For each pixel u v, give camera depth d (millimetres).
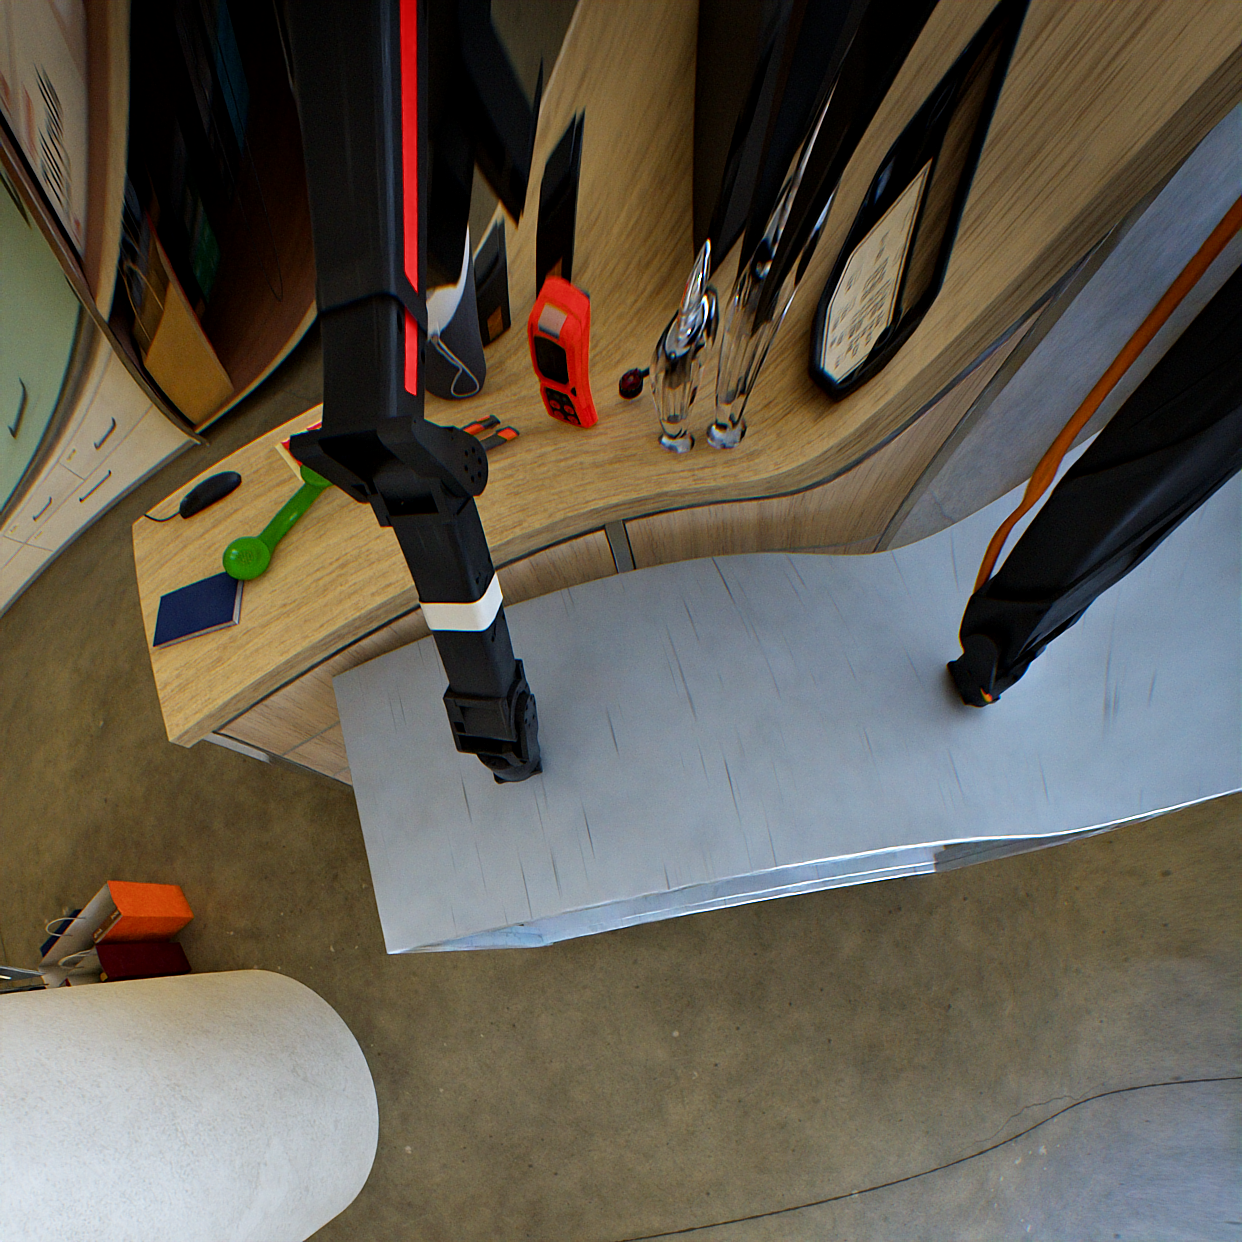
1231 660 346
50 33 1054
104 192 1106
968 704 418
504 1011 1618
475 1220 1754
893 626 439
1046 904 971
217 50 1228
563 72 417
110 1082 1044
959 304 337
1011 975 1071
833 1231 1359
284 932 1851
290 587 647
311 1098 1523
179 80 1307
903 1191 1271
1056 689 375
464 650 458
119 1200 963
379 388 208
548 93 422
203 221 1328
